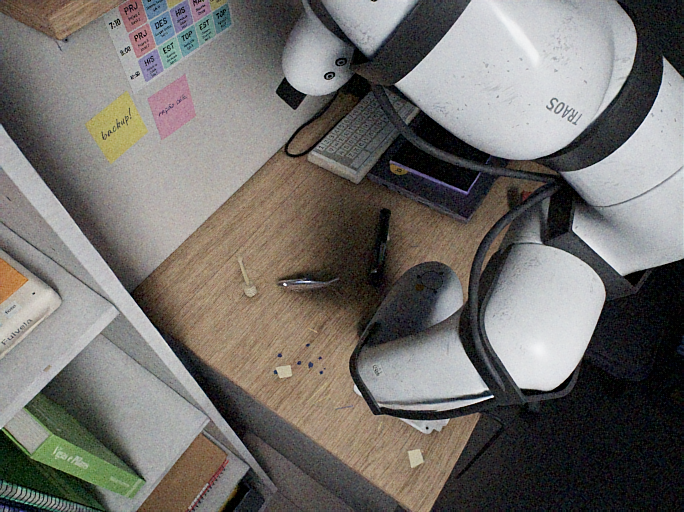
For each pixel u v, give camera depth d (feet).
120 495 2.170
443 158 1.131
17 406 1.296
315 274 2.851
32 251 1.547
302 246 2.967
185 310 2.754
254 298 2.779
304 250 2.950
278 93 1.196
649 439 4.555
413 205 3.110
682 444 4.519
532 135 0.769
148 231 2.742
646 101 0.814
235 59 2.683
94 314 1.410
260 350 2.600
